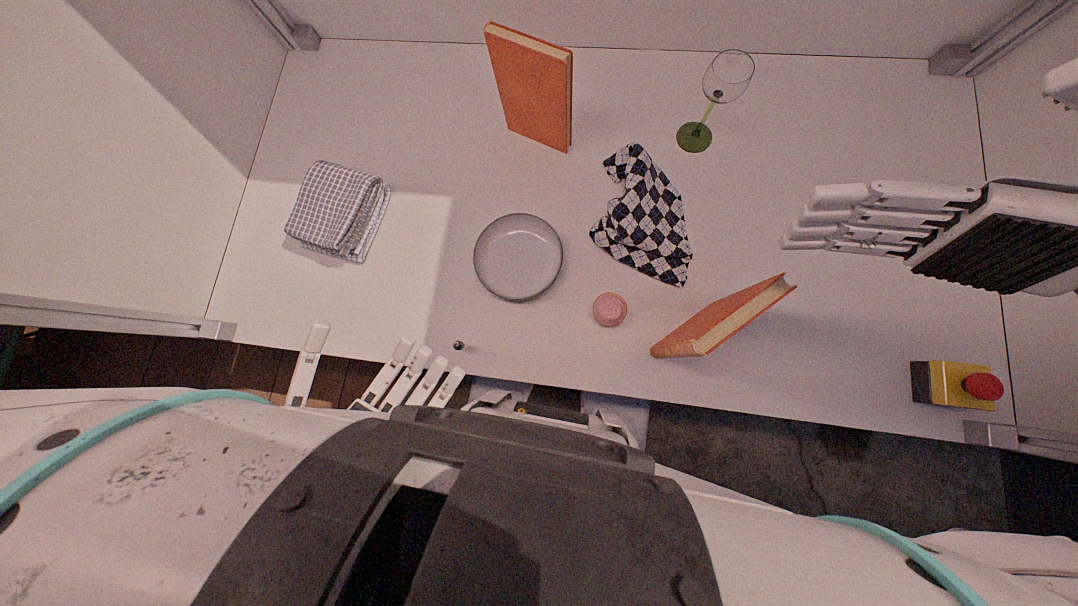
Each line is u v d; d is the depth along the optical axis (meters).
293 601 0.071
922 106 0.666
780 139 0.676
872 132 0.664
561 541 0.083
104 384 1.477
